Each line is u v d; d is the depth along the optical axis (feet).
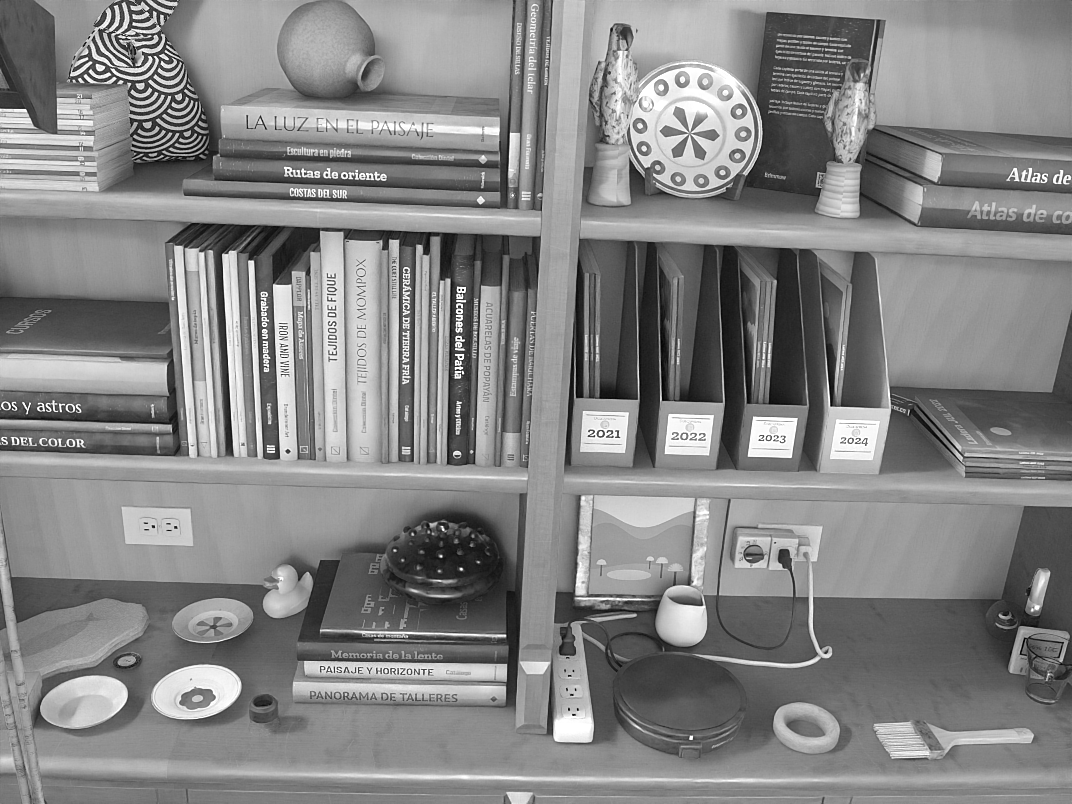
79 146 3.899
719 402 4.504
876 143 4.860
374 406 4.336
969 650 5.704
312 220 3.962
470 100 4.531
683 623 5.487
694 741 4.734
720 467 4.569
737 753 4.819
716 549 6.006
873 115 4.193
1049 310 5.570
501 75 5.002
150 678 5.087
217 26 4.857
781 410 4.456
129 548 5.829
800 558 5.898
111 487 5.688
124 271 5.258
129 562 5.861
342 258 4.098
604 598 5.865
